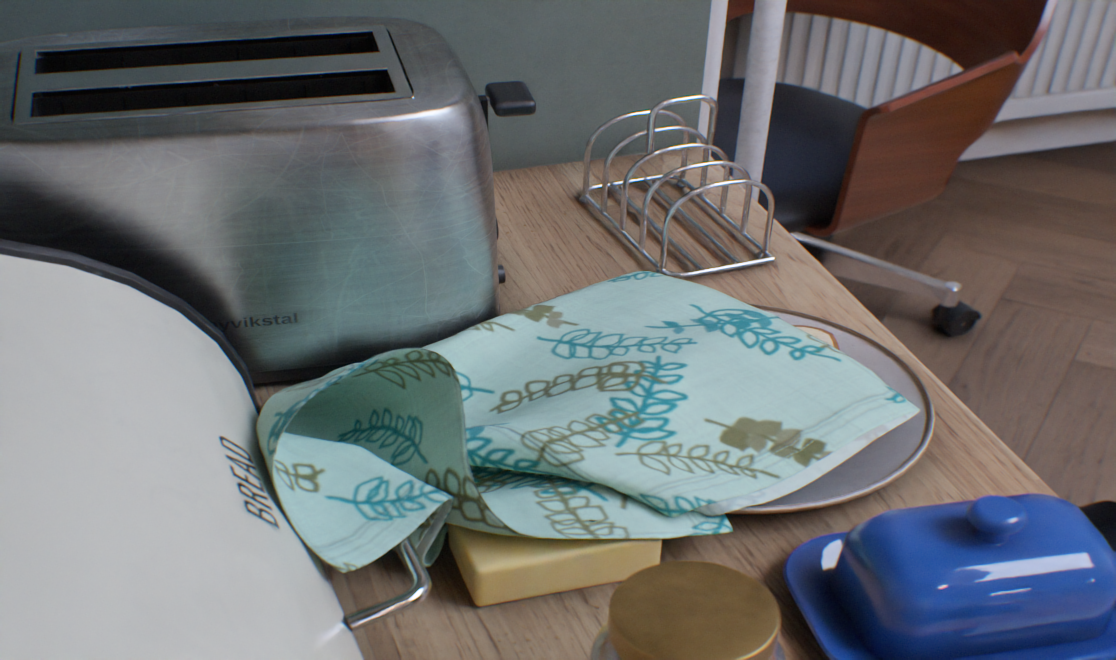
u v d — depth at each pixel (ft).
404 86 2.512
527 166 3.483
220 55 2.694
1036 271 8.285
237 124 2.390
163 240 2.464
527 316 2.785
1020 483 2.529
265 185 2.432
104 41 2.666
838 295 3.026
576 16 3.243
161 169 2.379
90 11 2.925
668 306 2.803
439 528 2.247
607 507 2.298
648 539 2.264
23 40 2.668
